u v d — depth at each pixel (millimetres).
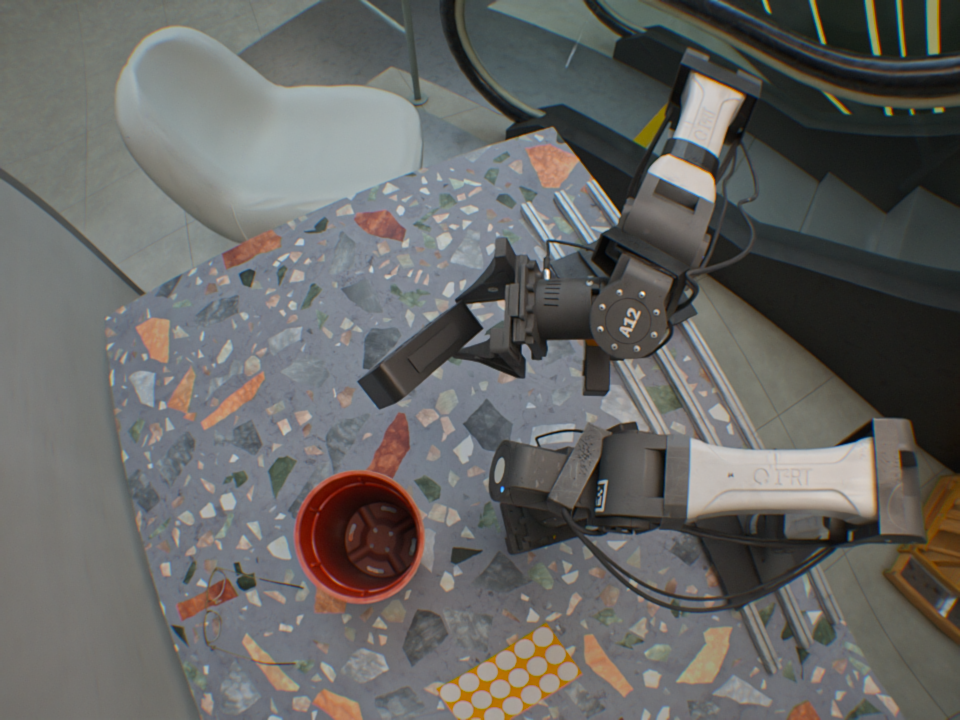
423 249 908
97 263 1057
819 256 1441
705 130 415
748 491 343
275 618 688
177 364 836
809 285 1483
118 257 1915
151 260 1899
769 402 1656
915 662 1309
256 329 857
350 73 2272
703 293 1808
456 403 808
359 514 744
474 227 924
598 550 411
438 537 736
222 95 1188
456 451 781
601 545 728
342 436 790
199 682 643
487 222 928
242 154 1289
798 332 1689
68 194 2082
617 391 812
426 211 939
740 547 693
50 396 725
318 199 1196
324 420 799
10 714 470
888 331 1338
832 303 1456
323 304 872
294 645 674
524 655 669
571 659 668
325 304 872
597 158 1744
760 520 656
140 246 1929
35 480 618
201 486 759
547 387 816
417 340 491
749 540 397
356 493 679
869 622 1357
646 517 377
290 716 631
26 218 805
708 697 633
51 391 733
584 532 408
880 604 1377
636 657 665
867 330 1409
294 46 2401
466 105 2160
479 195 951
